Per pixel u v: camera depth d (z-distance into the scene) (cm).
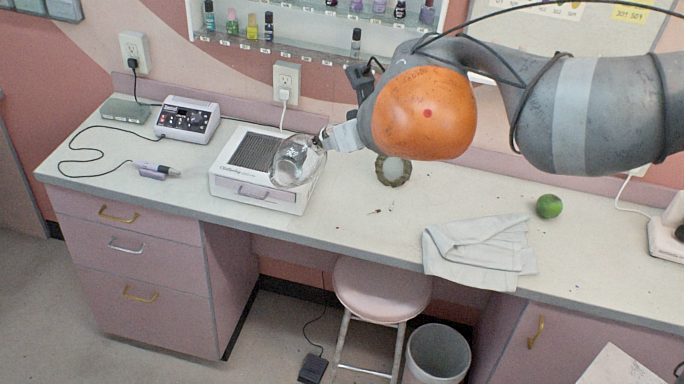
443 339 199.2
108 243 161.1
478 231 145.0
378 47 148.5
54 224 239.8
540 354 151.2
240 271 199.2
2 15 173.8
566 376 154.7
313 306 229.7
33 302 221.0
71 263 236.1
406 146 70.0
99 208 156.1
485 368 174.3
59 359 204.4
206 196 148.9
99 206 155.5
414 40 72.7
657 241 143.2
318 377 203.9
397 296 162.1
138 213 153.1
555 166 63.8
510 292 136.5
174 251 160.8
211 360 197.5
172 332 191.3
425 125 67.0
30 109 198.0
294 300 231.1
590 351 145.4
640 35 130.7
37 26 173.3
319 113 169.0
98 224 161.1
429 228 142.2
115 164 155.3
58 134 202.9
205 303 174.6
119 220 151.1
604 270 140.6
